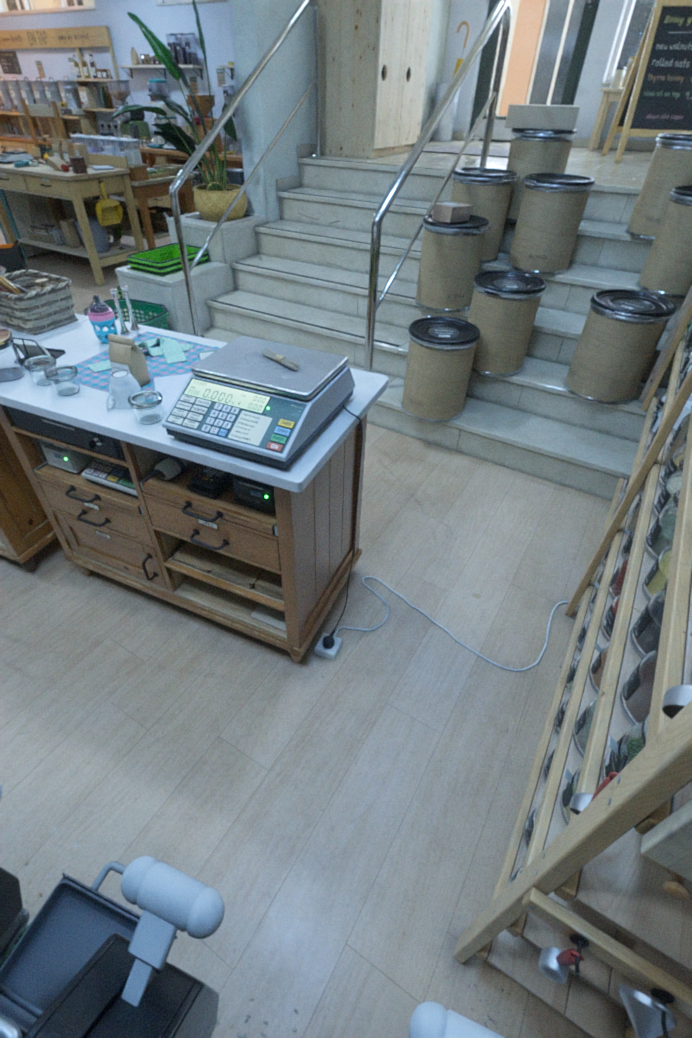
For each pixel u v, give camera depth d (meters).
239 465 1.093
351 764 1.411
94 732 1.469
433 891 1.190
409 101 3.718
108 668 1.631
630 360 2.175
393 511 2.262
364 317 3.130
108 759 1.411
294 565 1.301
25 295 1.547
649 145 4.416
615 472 2.236
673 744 0.409
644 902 0.625
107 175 4.384
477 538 2.134
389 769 1.403
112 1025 0.290
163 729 1.479
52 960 0.632
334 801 1.337
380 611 1.827
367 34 3.196
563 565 2.020
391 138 3.690
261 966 1.084
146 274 3.179
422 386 2.422
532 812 1.116
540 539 2.136
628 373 2.216
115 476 1.481
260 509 1.295
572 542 2.125
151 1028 0.288
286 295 3.347
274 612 1.609
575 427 2.508
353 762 1.416
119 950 0.327
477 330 2.348
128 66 6.445
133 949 0.312
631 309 2.128
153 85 6.490
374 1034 1.009
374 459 2.578
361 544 2.095
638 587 1.025
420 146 2.324
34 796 1.335
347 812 1.317
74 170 4.218
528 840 1.095
